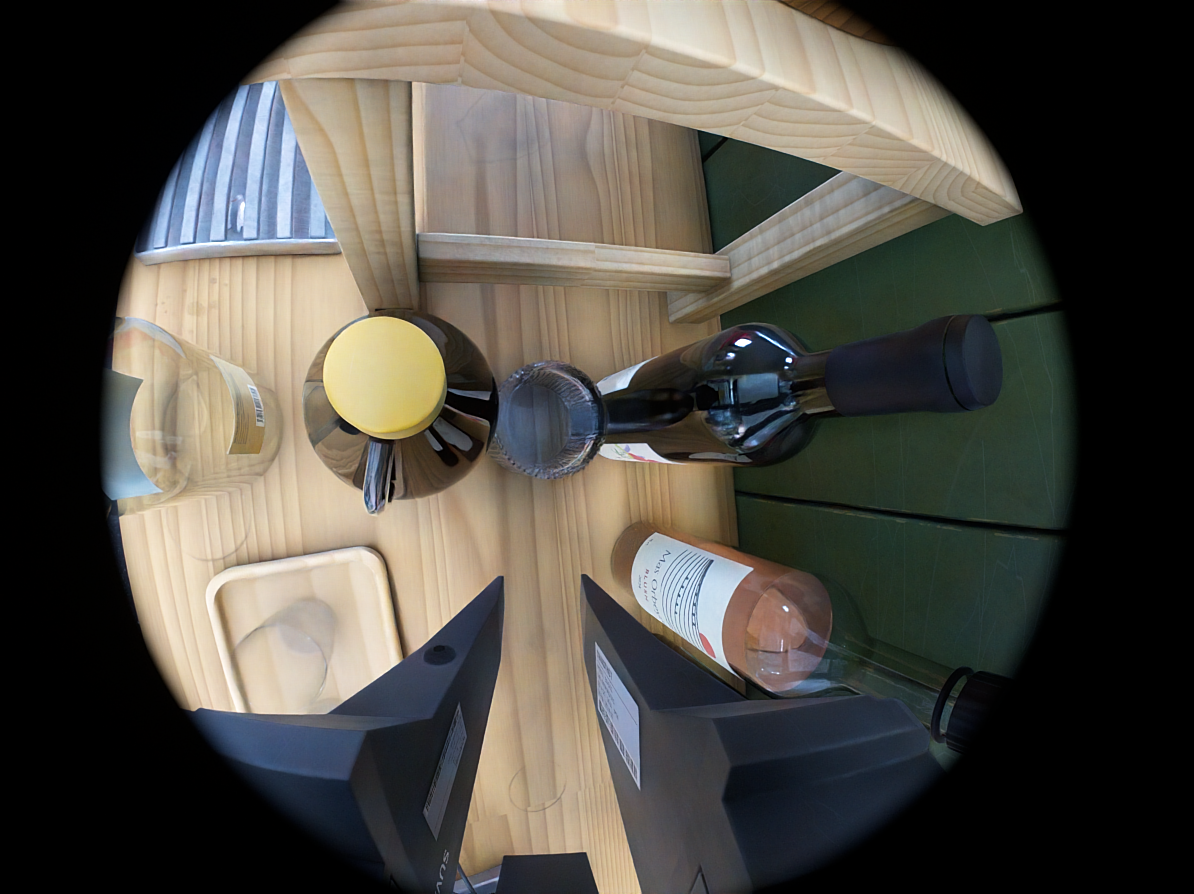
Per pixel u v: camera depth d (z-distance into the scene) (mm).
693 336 436
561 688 375
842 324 316
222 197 271
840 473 329
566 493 383
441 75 98
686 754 52
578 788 376
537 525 373
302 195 309
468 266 270
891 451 287
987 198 164
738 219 412
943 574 253
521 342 373
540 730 366
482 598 102
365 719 54
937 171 148
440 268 268
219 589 271
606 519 396
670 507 420
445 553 345
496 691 354
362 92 109
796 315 358
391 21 78
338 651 306
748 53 103
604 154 408
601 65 100
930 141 135
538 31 88
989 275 214
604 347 401
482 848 342
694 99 114
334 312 321
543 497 375
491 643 96
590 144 403
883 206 210
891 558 290
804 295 348
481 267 273
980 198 165
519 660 363
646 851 65
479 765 346
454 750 69
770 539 408
